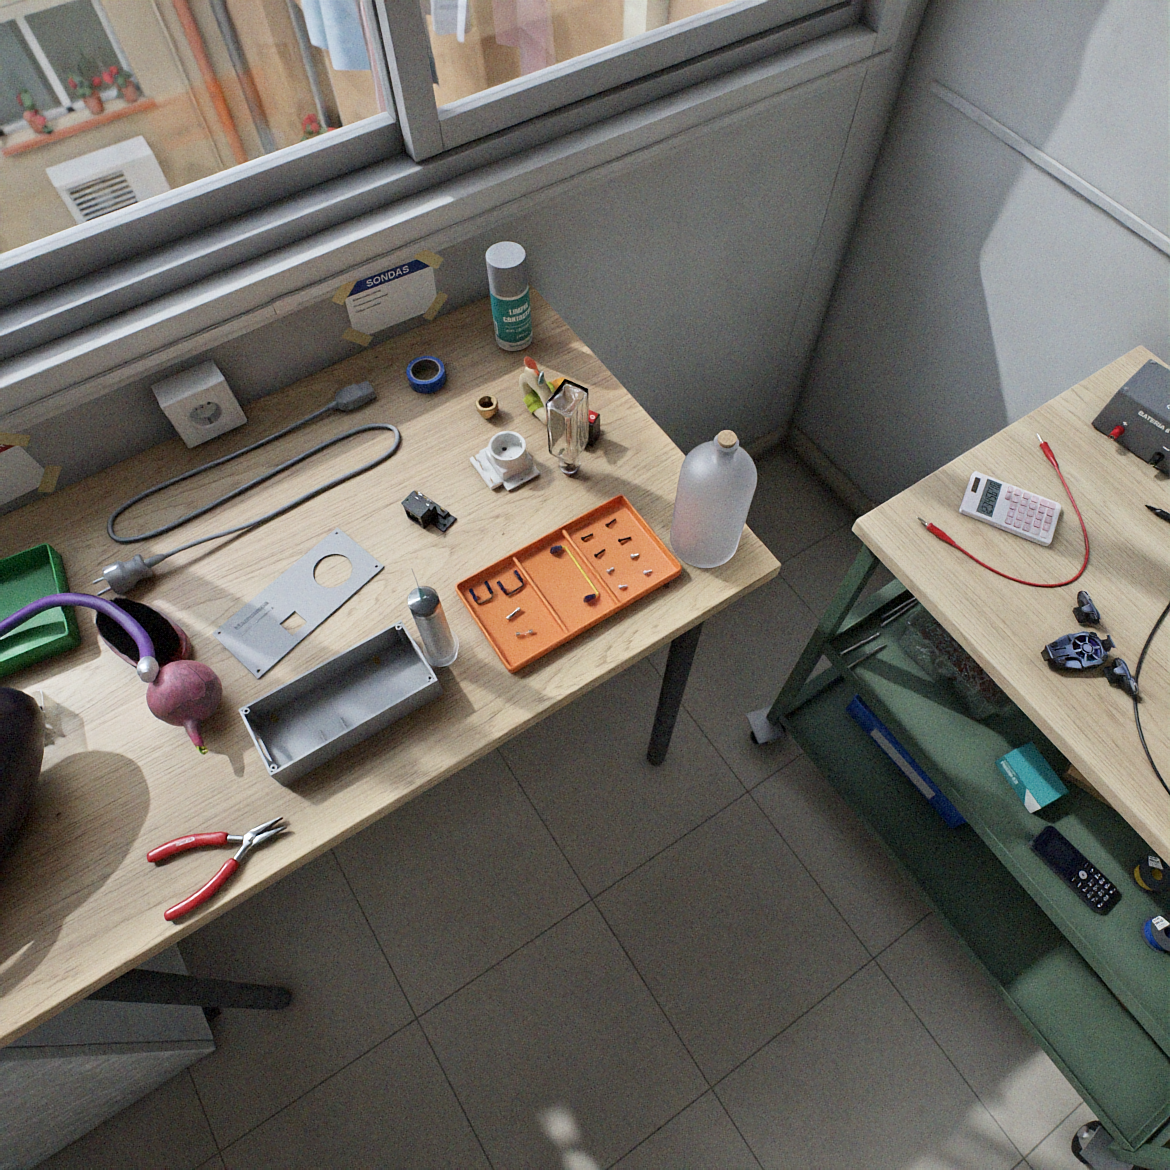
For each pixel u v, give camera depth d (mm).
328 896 1635
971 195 1354
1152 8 1007
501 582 969
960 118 1301
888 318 1655
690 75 1154
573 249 1231
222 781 858
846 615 1263
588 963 1577
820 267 1652
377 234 1021
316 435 1079
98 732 883
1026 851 1191
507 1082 1480
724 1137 1439
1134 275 1189
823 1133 1442
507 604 955
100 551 993
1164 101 1046
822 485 2117
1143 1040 1370
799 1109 1459
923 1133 1441
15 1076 963
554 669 920
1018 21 1151
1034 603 993
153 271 941
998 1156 1424
